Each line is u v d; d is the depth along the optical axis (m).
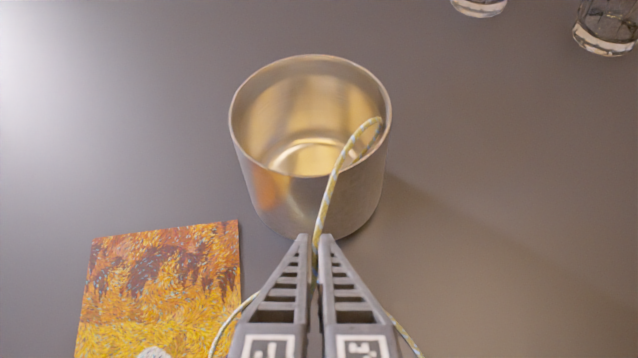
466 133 0.324
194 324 0.257
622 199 0.290
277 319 0.129
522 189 0.297
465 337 0.247
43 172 0.321
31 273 0.278
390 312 0.257
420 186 0.302
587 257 0.269
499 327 0.249
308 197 0.228
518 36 0.379
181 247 0.284
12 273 0.279
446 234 0.282
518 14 0.394
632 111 0.330
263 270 0.274
